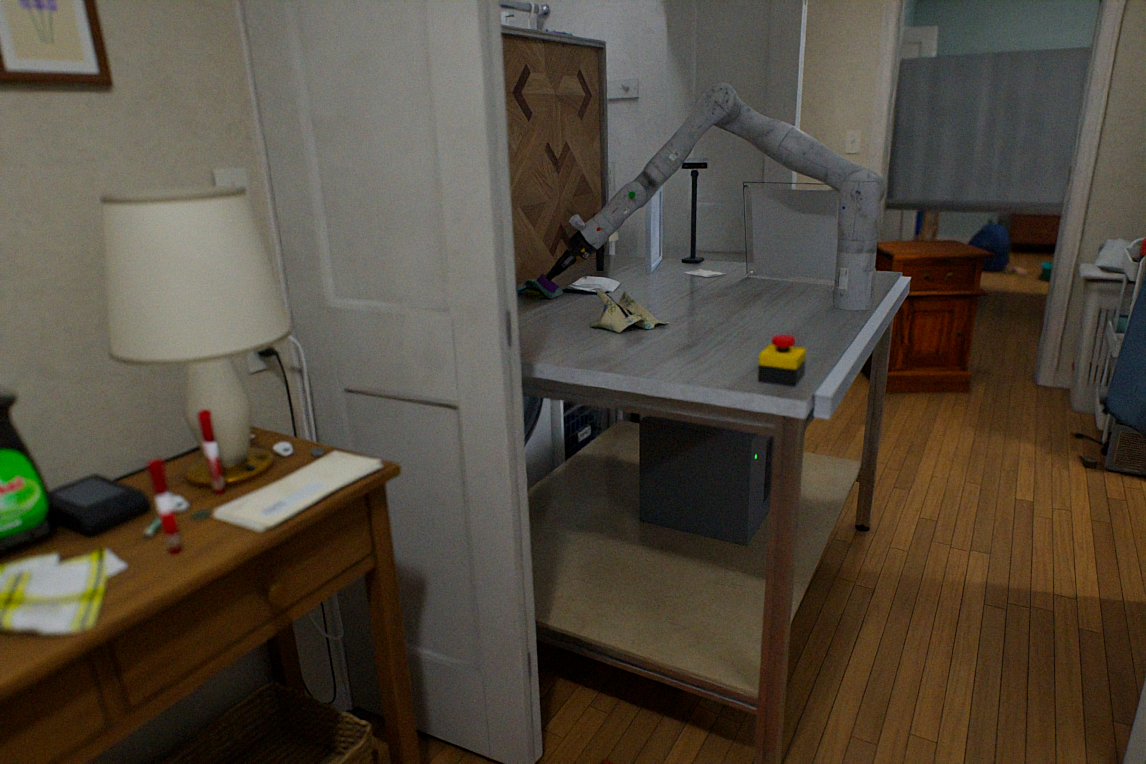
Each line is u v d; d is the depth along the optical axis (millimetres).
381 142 1307
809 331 1705
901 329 3742
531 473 2853
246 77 1376
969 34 7432
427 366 1403
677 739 1727
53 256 1152
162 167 1276
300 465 1287
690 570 1956
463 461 1438
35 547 1054
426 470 1500
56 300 1164
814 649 2004
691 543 2080
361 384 1493
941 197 5085
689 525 2125
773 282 2222
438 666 1653
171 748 1448
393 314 1401
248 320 1123
